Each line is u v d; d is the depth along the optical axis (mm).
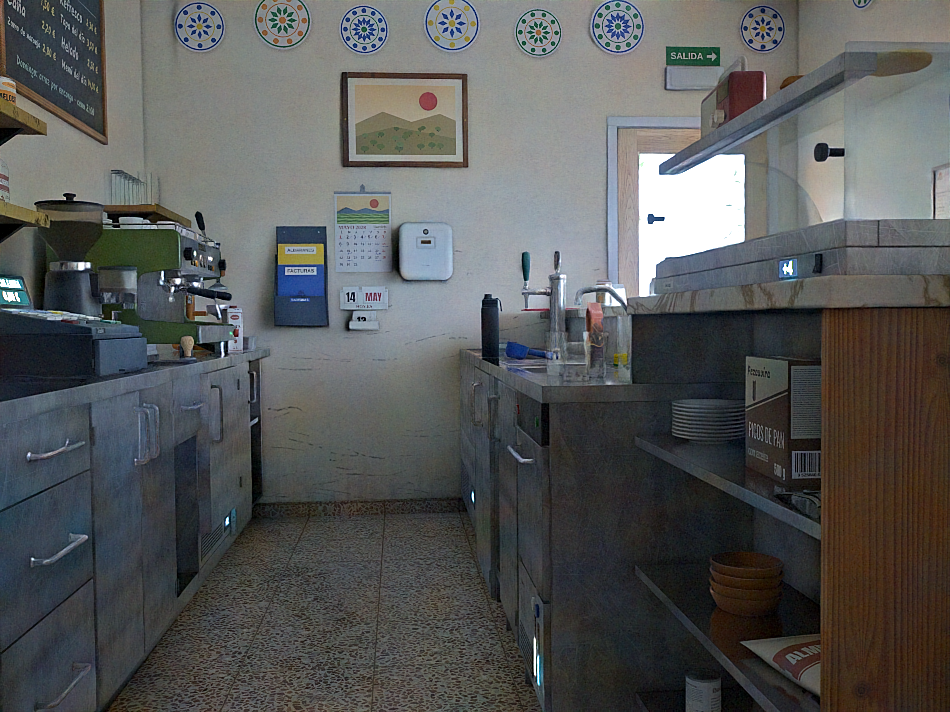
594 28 4757
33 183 3196
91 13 3804
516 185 4778
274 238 4678
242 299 4676
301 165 4676
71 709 1906
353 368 4739
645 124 4814
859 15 4237
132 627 2336
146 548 2474
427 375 4775
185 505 3186
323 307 4583
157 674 2624
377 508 4771
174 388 2814
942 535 1133
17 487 1651
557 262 3507
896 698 1136
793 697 1335
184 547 3191
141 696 2470
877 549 1126
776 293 1240
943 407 1127
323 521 4623
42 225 2680
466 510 4813
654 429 2063
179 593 2947
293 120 4664
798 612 1720
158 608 2588
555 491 2048
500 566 2936
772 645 1461
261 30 4608
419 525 4508
